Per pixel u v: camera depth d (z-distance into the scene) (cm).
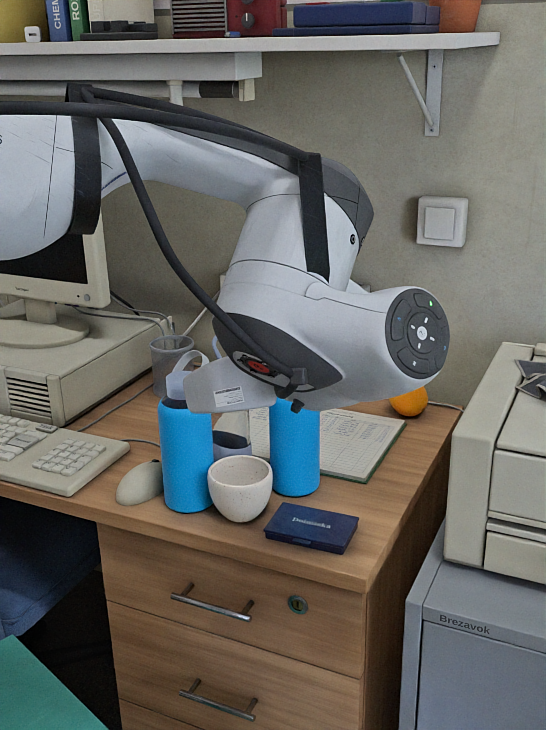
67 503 117.2
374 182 142.3
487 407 103.9
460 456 98.4
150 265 169.3
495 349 143.8
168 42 116.9
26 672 103.5
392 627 120.9
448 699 102.1
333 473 121.5
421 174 138.2
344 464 123.3
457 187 136.4
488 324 142.7
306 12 109.4
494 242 137.1
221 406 74.9
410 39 102.6
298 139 145.4
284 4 129.0
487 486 98.4
